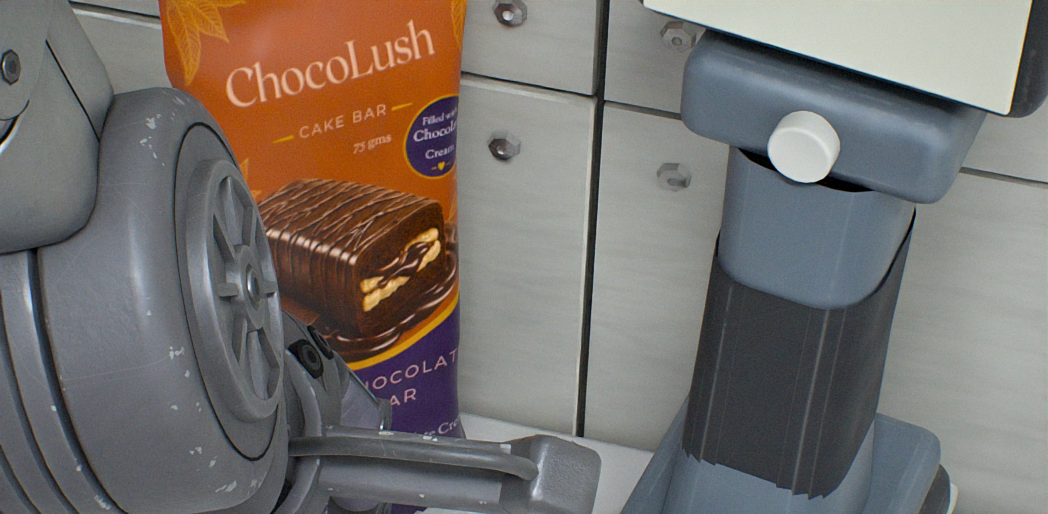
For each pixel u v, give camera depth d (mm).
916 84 487
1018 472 679
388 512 497
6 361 313
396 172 586
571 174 646
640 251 659
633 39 611
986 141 603
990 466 680
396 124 576
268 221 578
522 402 711
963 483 687
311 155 570
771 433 548
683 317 672
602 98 632
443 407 648
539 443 406
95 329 310
